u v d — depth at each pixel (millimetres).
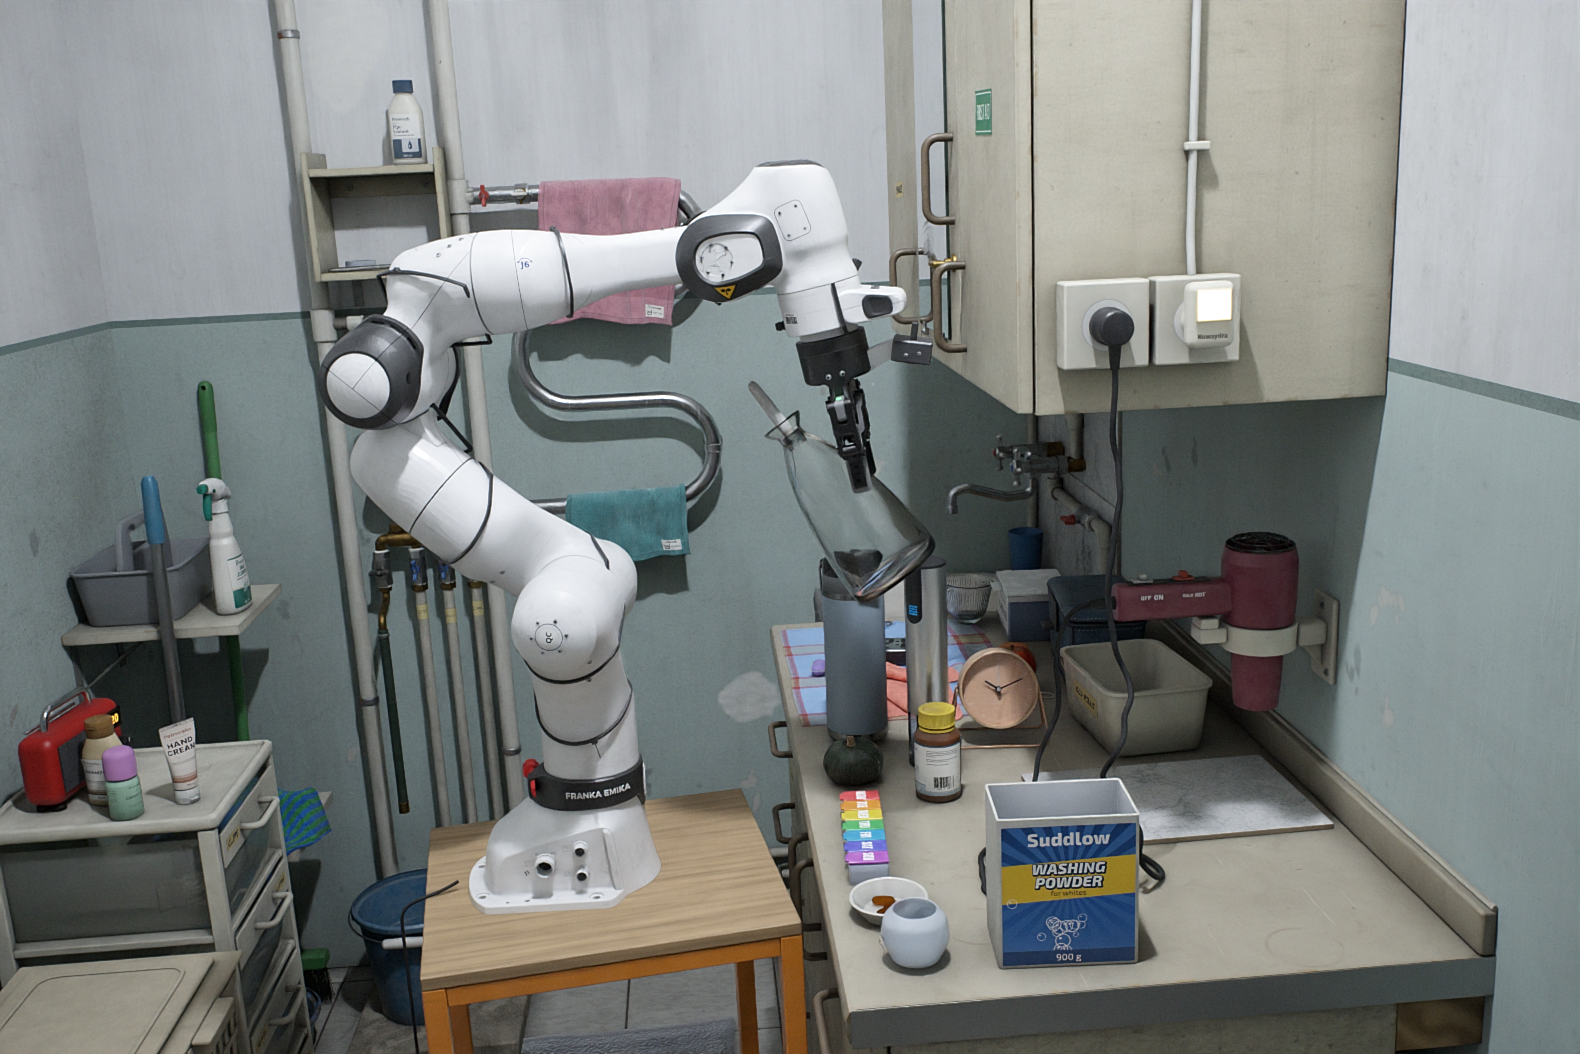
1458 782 1371
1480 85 1261
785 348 2877
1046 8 1352
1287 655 1759
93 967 2062
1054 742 1864
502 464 2888
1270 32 1373
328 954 2978
